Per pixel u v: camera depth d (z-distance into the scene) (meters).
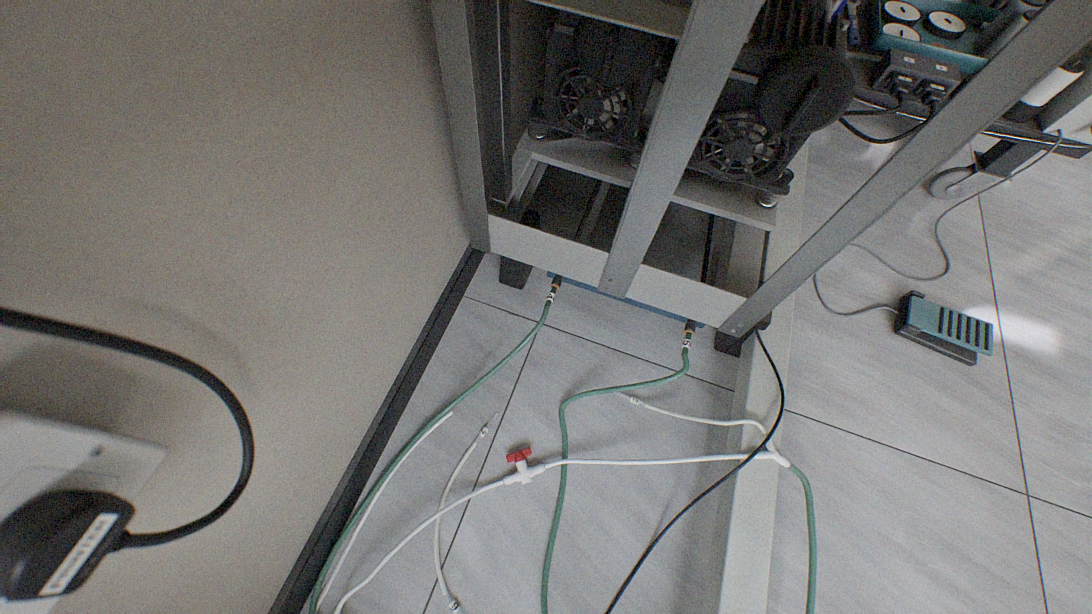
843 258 0.812
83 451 0.191
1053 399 0.700
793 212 0.736
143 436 0.256
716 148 0.599
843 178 0.909
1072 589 0.575
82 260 0.197
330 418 0.462
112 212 0.202
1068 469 0.649
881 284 0.788
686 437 0.643
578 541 0.573
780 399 0.581
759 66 0.452
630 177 0.640
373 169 0.389
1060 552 0.595
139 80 0.195
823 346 0.724
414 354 0.615
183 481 0.297
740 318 0.552
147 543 0.223
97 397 0.223
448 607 0.533
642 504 0.598
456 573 0.550
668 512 0.595
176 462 0.286
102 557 0.193
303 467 0.442
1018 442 0.664
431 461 0.610
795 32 0.445
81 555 0.183
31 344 0.189
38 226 0.178
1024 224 0.874
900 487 0.625
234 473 0.344
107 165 0.194
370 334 0.486
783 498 0.610
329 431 0.469
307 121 0.297
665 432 0.645
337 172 0.344
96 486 0.202
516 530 0.576
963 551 0.590
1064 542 0.602
